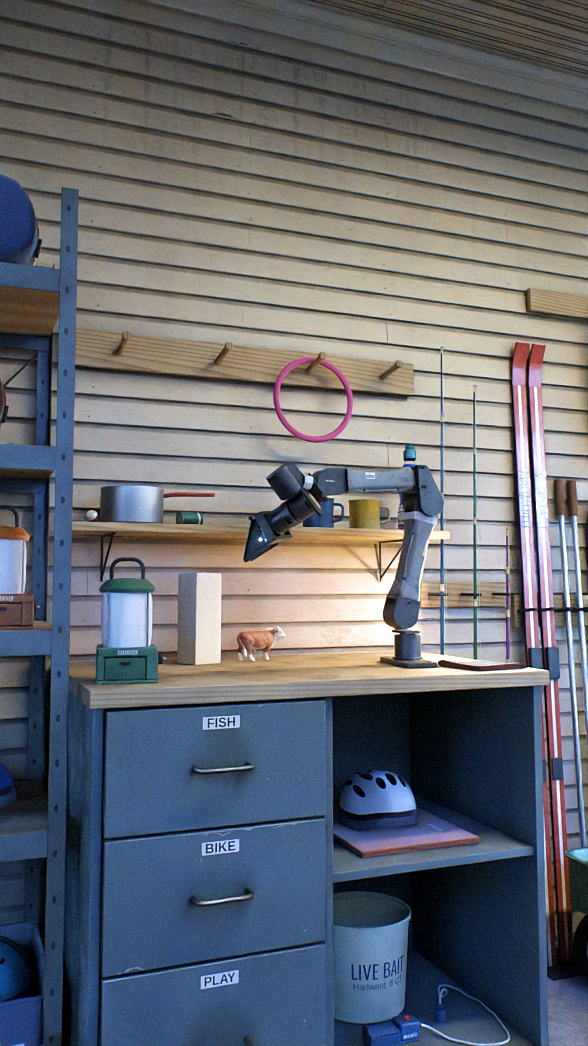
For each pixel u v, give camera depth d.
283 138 2.375
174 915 1.537
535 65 2.674
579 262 2.724
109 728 1.519
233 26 2.346
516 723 1.922
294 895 1.621
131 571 2.137
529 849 1.848
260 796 1.611
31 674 2.004
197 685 1.588
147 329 2.193
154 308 2.203
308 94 2.414
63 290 1.651
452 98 2.595
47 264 2.112
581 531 2.650
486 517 2.522
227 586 2.220
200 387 2.234
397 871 1.731
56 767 1.583
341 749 2.281
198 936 1.550
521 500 2.536
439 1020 1.924
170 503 2.180
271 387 2.310
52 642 1.596
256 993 1.581
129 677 1.618
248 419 2.276
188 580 2.014
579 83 2.744
